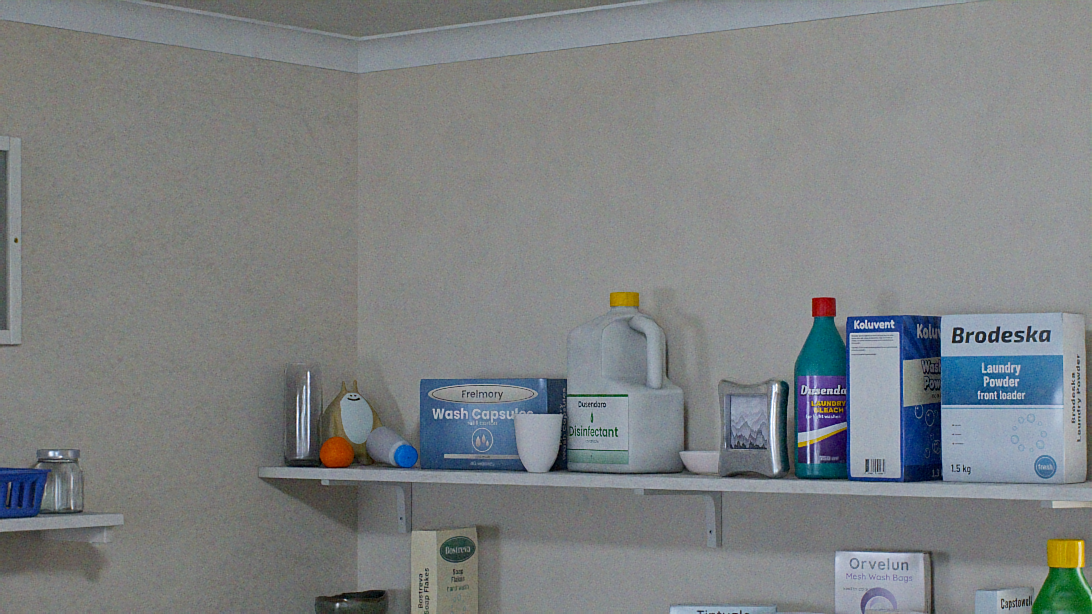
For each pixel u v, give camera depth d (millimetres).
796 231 3662
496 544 4022
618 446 3632
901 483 3248
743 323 3719
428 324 4132
